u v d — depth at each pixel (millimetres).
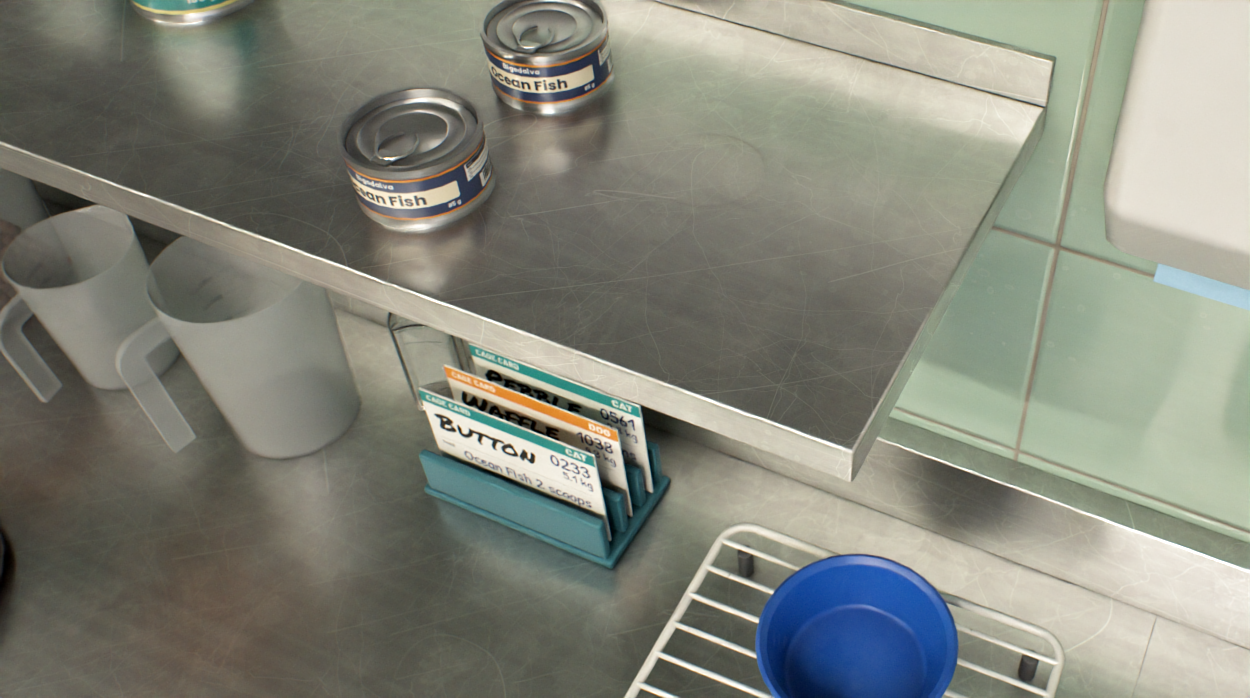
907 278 573
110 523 935
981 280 785
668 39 703
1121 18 621
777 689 780
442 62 681
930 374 866
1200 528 855
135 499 951
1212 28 463
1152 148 509
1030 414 852
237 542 927
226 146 624
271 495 957
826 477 962
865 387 526
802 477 976
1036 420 854
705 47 699
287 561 917
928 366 862
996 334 812
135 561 913
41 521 934
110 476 965
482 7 720
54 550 917
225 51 681
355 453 988
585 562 924
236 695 842
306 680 852
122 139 625
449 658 867
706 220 597
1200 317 732
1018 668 875
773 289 565
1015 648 852
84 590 894
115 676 849
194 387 1030
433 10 716
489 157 603
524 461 899
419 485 968
